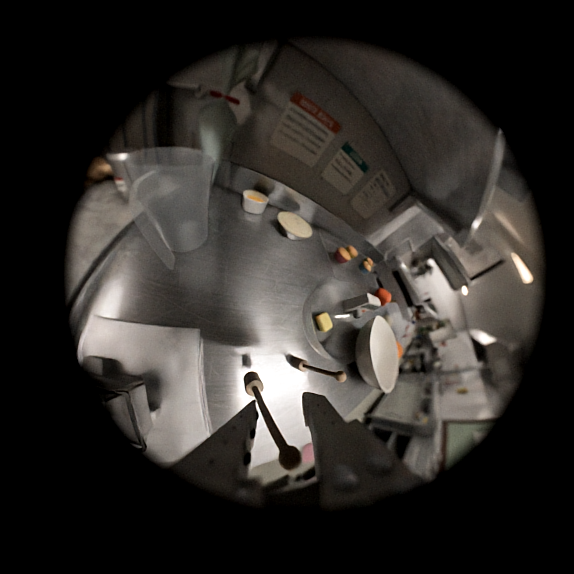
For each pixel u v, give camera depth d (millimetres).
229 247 199
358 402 161
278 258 262
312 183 337
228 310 146
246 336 143
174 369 58
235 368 109
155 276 91
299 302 232
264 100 96
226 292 158
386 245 673
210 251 170
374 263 823
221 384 87
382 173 285
